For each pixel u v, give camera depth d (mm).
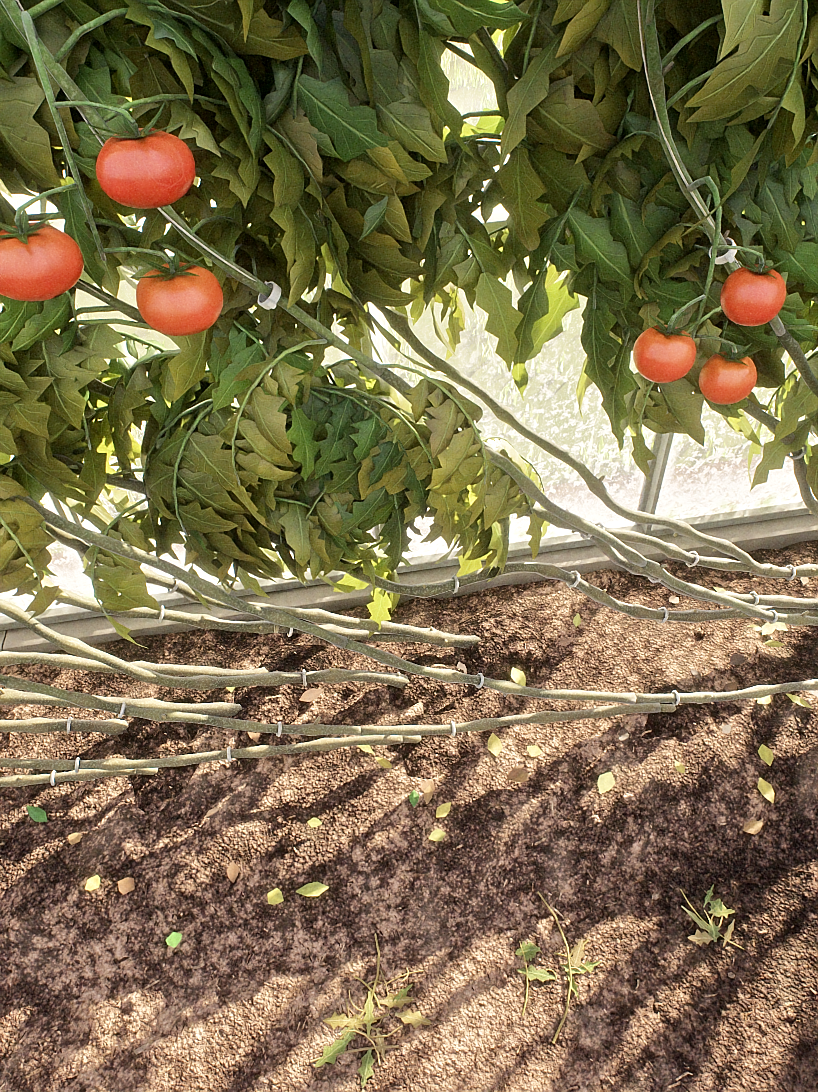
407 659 1690
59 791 1516
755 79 608
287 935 1387
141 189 596
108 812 1482
